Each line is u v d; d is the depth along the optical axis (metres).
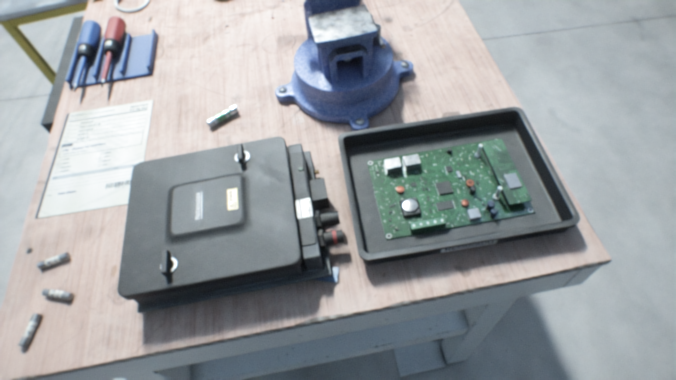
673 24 1.956
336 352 0.884
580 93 1.754
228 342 0.488
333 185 0.578
